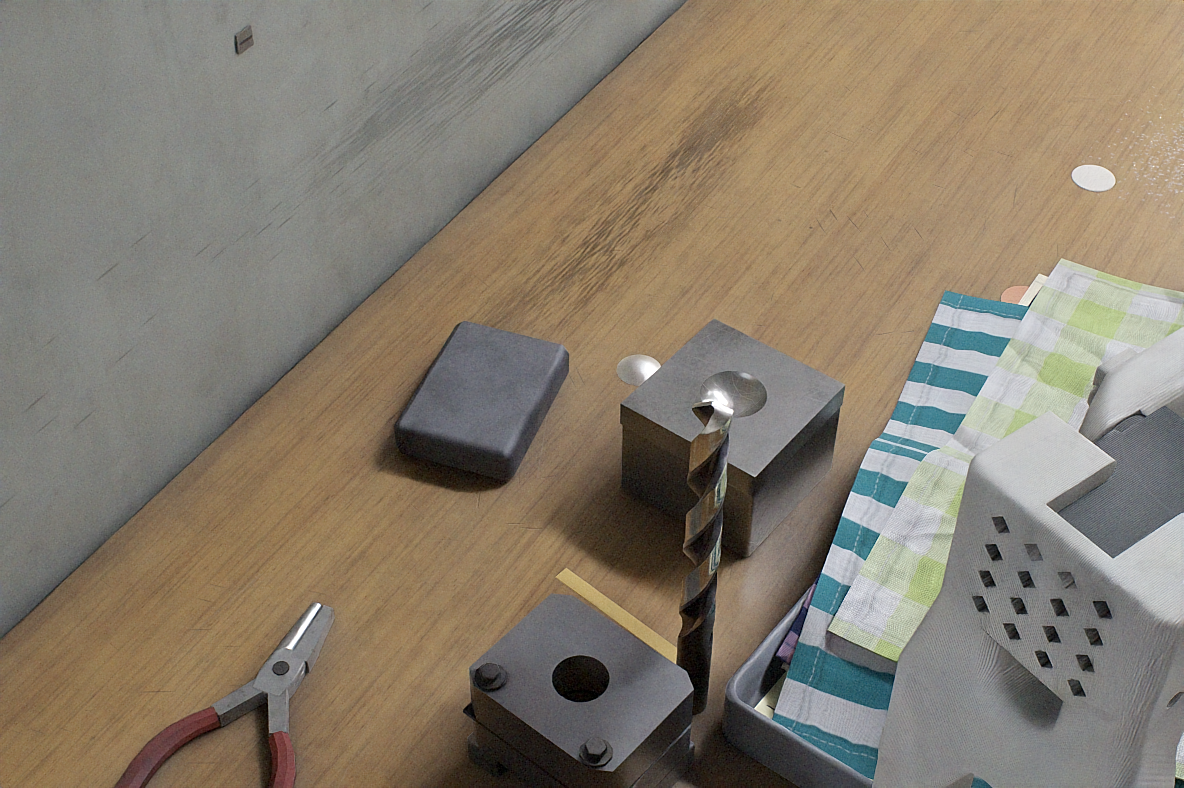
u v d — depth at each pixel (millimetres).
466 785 580
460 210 813
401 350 731
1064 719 331
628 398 646
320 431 697
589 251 778
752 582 643
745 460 623
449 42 748
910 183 815
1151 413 339
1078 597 311
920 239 786
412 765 585
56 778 581
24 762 585
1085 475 320
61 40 547
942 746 371
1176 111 858
